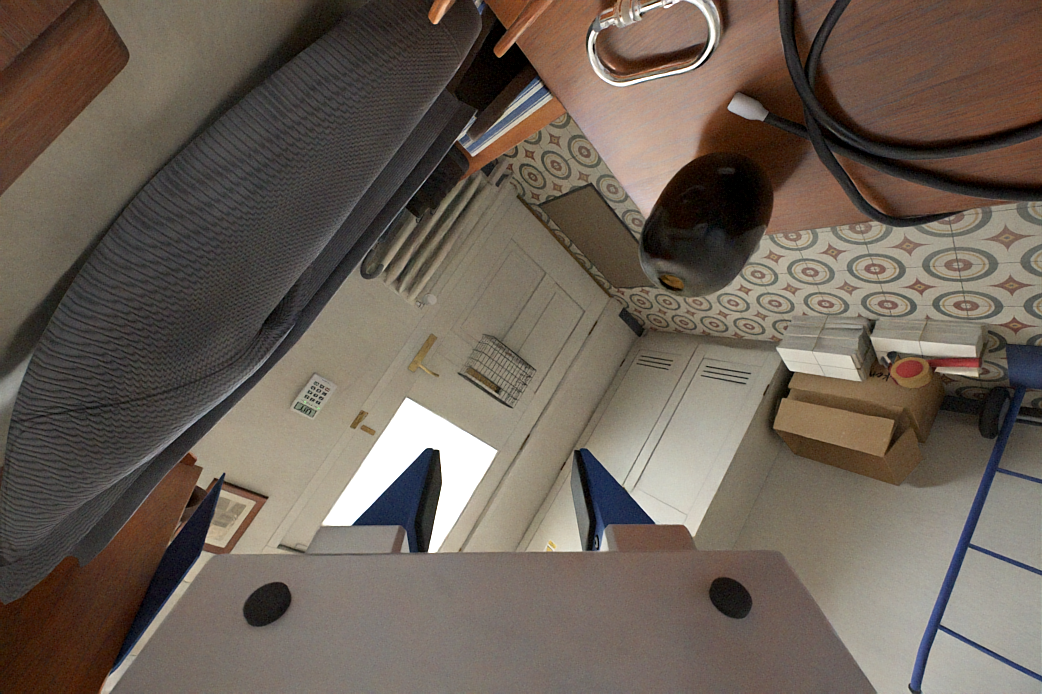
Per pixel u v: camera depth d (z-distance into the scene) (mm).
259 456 1724
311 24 425
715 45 275
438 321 2072
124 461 375
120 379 371
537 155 1812
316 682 52
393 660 55
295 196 385
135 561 815
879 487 1719
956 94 237
